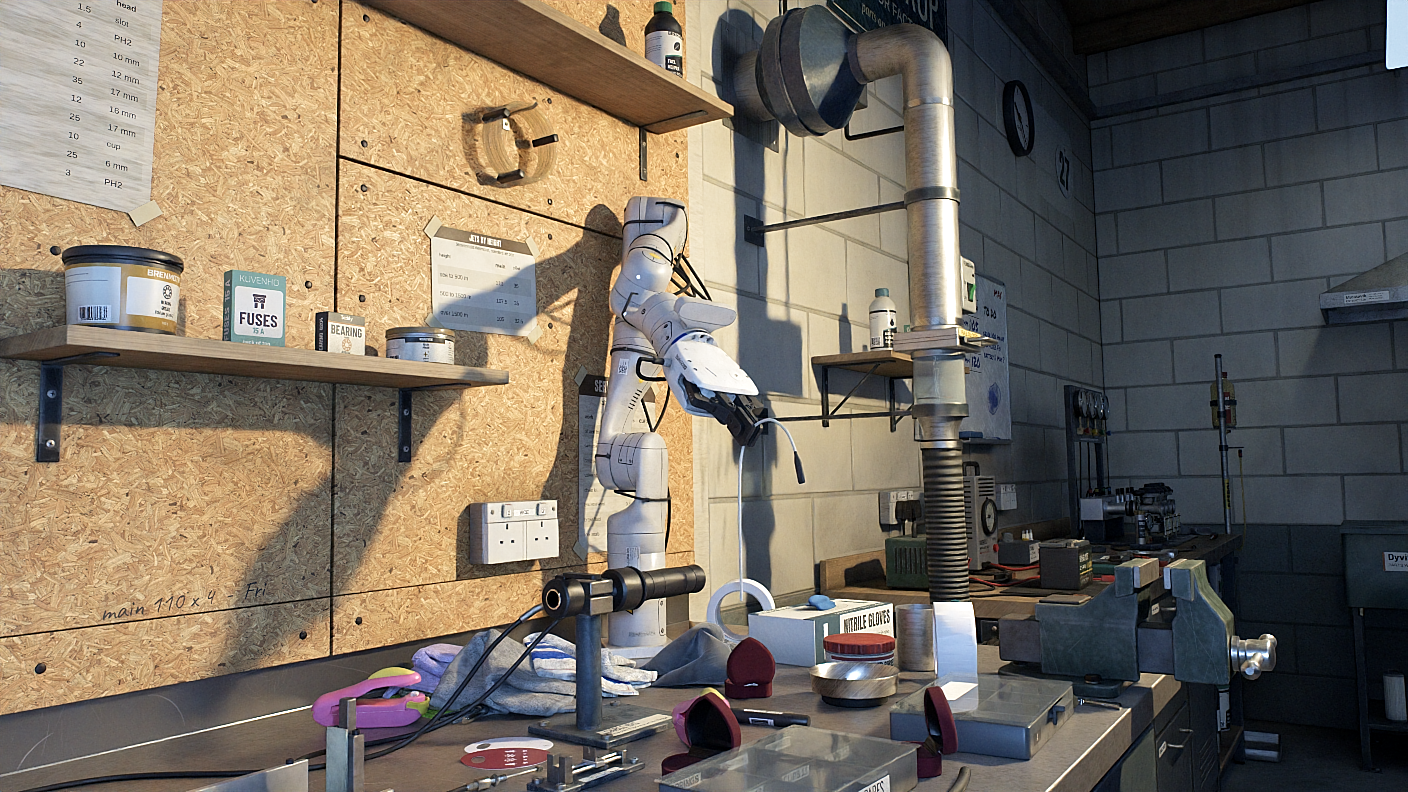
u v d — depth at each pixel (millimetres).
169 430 1089
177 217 1111
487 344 1491
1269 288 4638
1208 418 4751
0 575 946
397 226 1365
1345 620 4392
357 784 799
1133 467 4928
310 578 1221
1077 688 1210
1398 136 4386
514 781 913
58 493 992
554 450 1597
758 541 2168
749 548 2136
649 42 1743
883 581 2523
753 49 2275
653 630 1539
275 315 1101
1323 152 4546
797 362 2365
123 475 1046
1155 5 4731
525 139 1586
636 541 1541
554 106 1648
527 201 1581
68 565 996
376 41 1354
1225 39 4806
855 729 1076
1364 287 3934
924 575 2293
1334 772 3765
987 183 3662
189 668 1090
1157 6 4737
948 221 1947
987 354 3494
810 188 2478
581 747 1024
